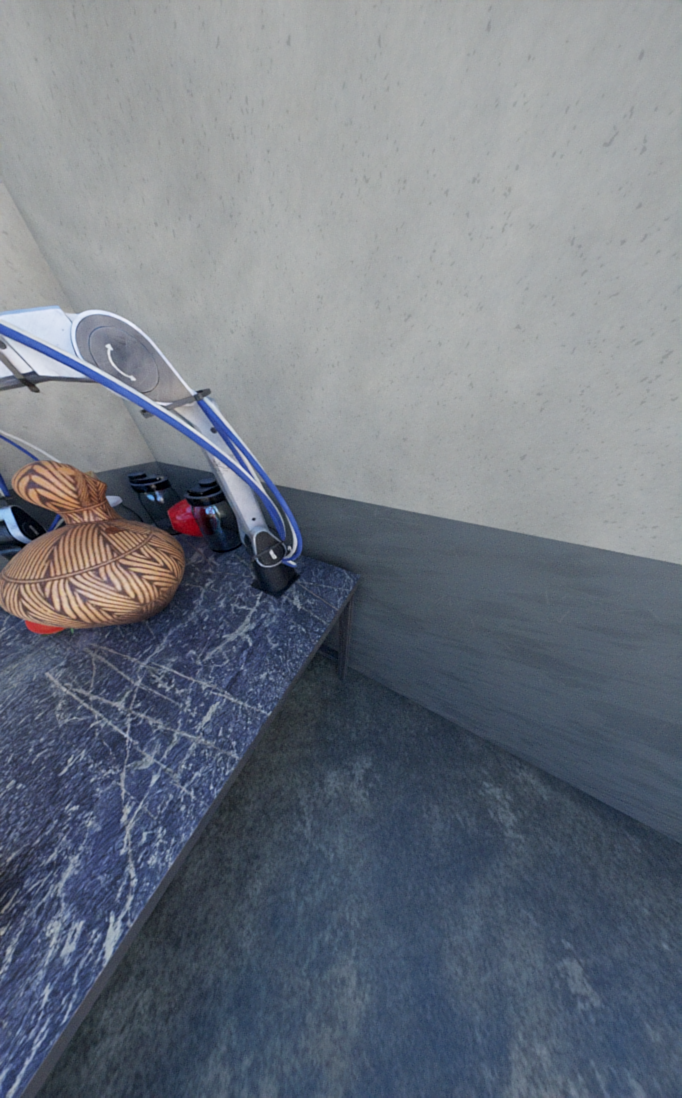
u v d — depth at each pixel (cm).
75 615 29.3
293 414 39.3
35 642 38.1
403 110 18.3
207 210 28.1
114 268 38.9
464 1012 43.9
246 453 22.2
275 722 83.4
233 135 23.4
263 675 33.4
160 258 34.3
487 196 18.7
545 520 30.7
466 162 18.3
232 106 22.3
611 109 14.9
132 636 39.0
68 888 18.9
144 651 36.7
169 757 25.8
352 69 18.3
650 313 18.4
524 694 54.5
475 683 61.5
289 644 37.6
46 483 28.7
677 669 34.0
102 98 26.5
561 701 49.9
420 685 78.1
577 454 25.4
